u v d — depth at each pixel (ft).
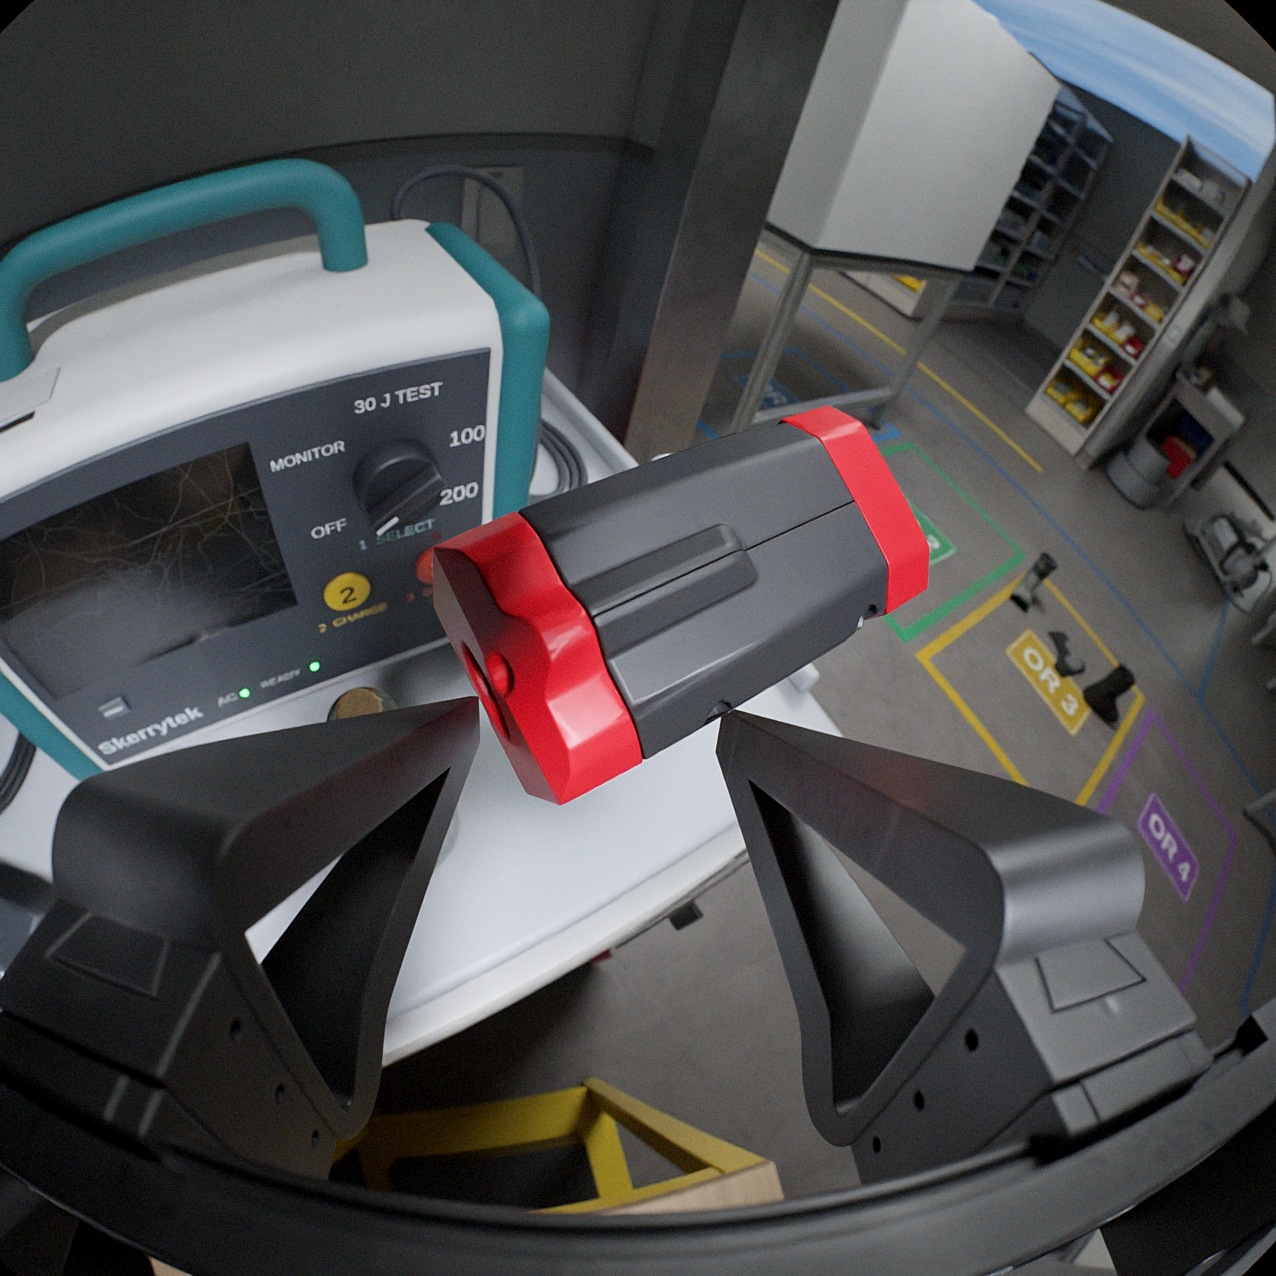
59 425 0.517
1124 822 5.489
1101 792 5.667
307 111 1.176
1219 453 12.131
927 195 4.868
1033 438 10.617
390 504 0.841
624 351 2.316
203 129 1.027
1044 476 9.691
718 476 0.309
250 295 0.725
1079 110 9.094
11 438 0.485
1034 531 8.379
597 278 2.313
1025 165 12.612
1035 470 9.714
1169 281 7.531
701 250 1.909
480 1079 3.298
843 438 0.348
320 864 0.176
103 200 0.986
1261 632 8.760
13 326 0.498
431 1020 1.040
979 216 5.566
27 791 0.935
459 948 1.039
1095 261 12.981
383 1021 0.226
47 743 0.784
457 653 0.378
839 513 0.328
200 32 0.770
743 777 0.338
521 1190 2.352
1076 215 12.407
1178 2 2.425
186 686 0.943
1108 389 9.473
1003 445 9.910
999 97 3.938
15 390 0.526
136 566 0.703
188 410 0.609
